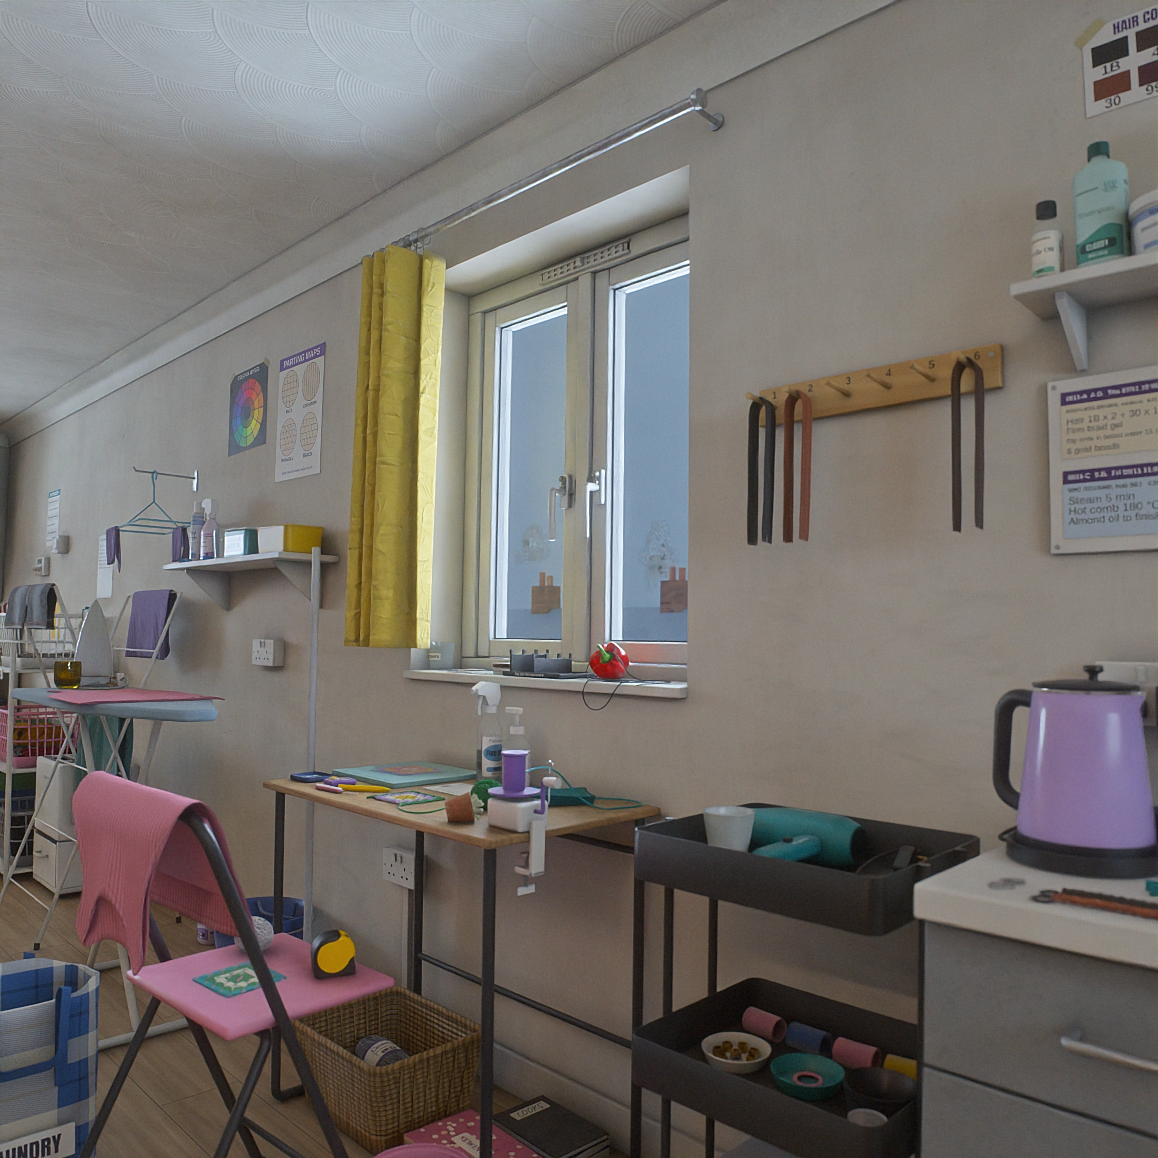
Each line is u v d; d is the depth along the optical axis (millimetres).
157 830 1304
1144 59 1287
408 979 2404
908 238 1539
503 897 2173
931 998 1006
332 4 1741
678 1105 1782
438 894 2348
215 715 2220
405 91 2036
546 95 2049
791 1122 1166
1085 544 1312
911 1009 1467
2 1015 1588
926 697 1481
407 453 2363
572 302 2373
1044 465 1369
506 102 2078
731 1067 1381
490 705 2118
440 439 2576
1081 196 1265
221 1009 1424
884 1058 1428
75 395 4600
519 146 2214
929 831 1401
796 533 1667
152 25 1796
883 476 1553
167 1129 1899
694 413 1845
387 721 2545
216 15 1769
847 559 1593
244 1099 1355
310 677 2471
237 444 3299
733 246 1797
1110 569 1298
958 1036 982
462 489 2628
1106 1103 875
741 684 1734
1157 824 1135
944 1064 991
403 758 2483
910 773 1493
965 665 1439
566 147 2135
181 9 1749
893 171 1564
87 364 4176
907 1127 1146
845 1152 1111
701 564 1814
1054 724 1086
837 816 1442
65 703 2374
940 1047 995
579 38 1844
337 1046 1895
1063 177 1365
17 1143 1586
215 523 3180
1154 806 1145
